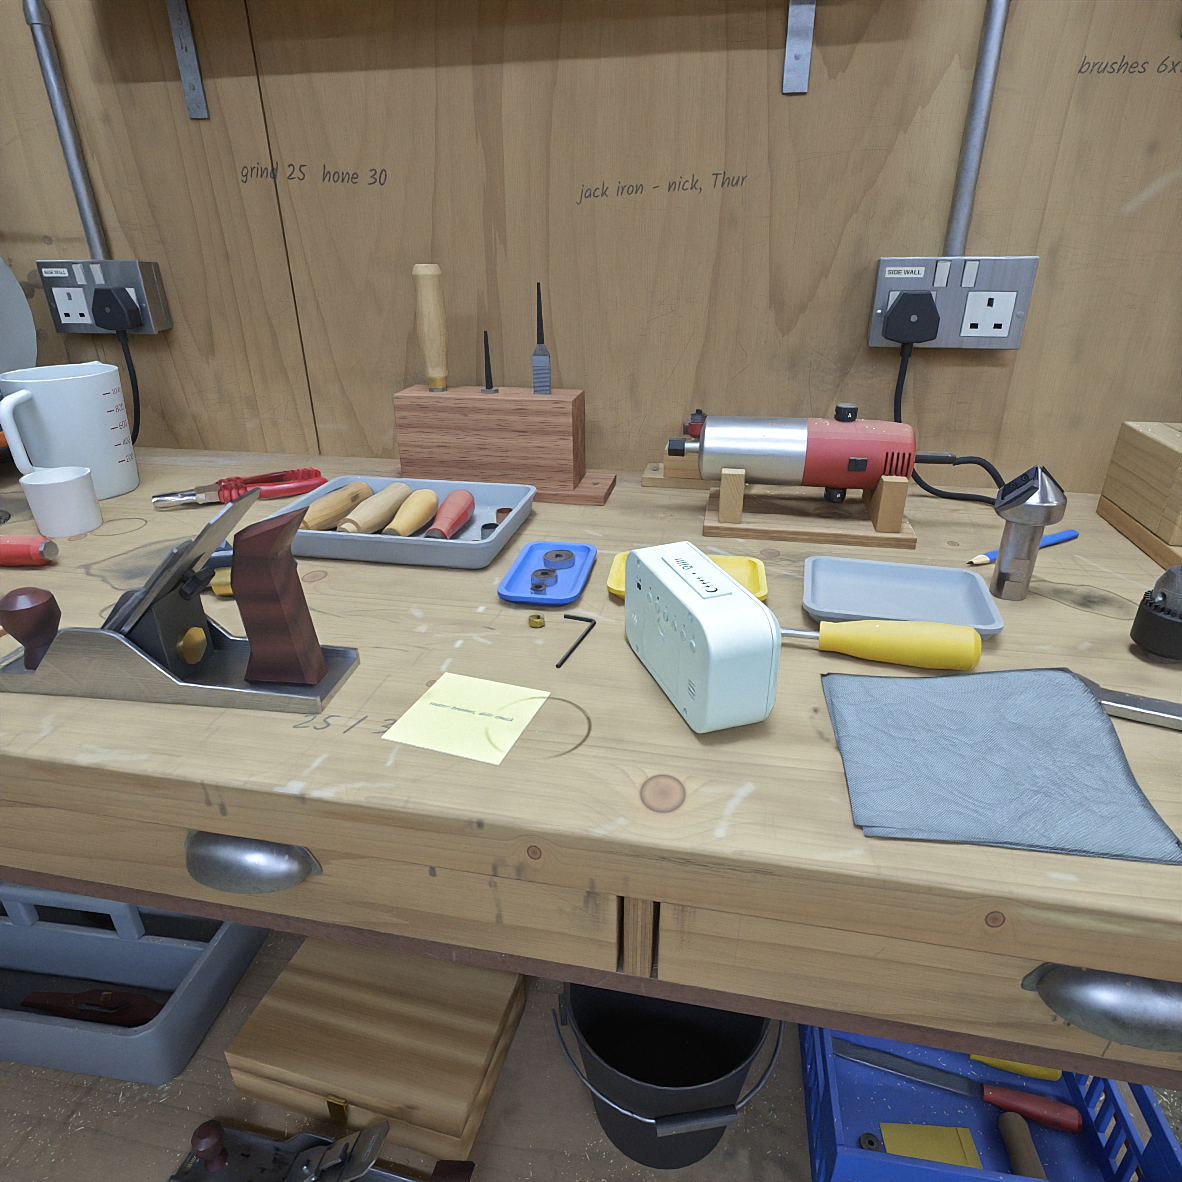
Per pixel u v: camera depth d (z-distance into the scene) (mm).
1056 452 825
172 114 863
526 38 762
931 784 391
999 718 428
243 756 424
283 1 792
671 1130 717
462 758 421
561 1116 887
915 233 766
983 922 342
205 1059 952
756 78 738
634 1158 836
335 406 975
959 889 337
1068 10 671
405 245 872
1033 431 821
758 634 407
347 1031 901
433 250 868
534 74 774
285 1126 879
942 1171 692
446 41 778
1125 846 352
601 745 431
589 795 392
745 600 423
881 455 688
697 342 852
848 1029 470
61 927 1012
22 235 962
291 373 968
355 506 759
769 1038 970
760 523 722
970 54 698
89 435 810
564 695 478
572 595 582
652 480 863
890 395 835
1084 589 611
